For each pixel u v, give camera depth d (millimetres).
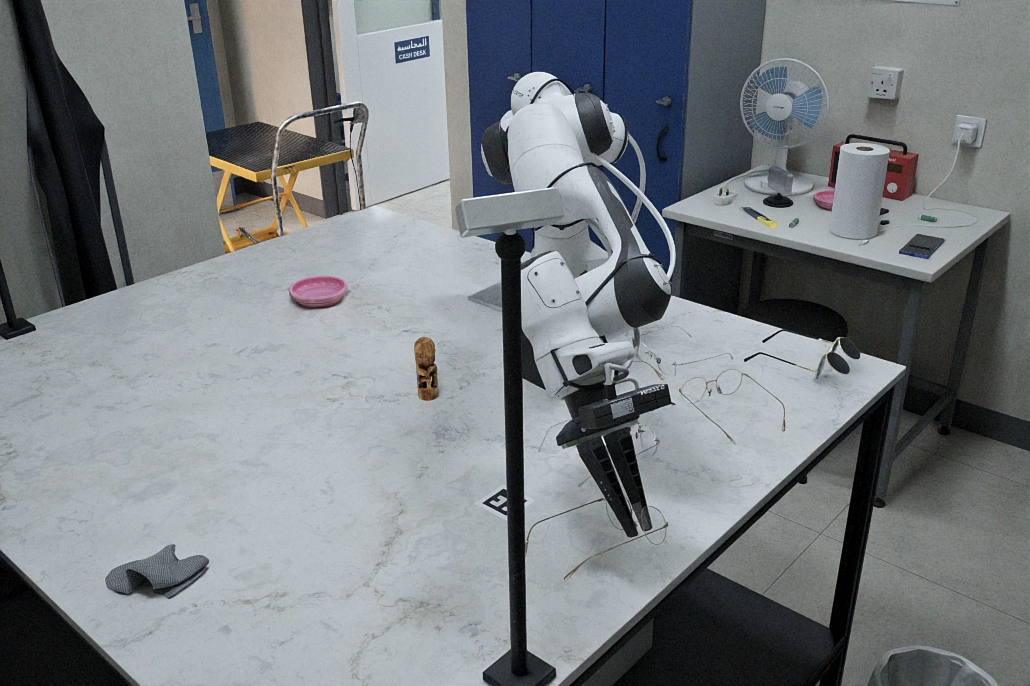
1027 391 2941
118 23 2470
